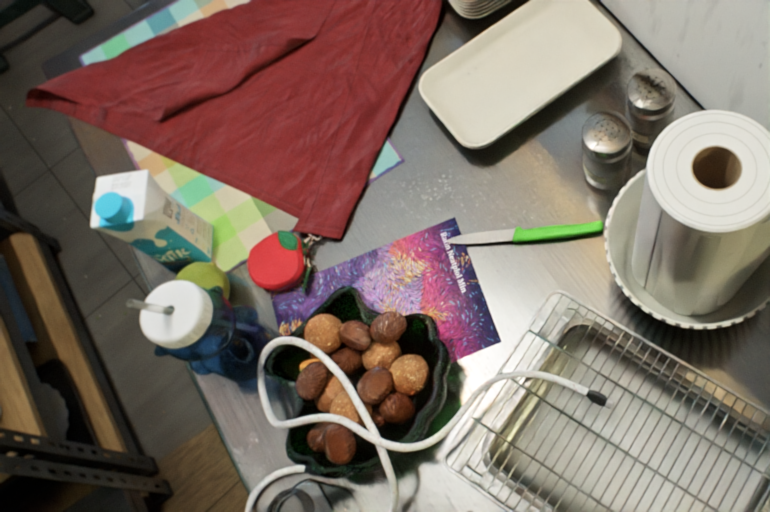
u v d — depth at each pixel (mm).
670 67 878
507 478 691
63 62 991
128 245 873
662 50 875
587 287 794
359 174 868
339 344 748
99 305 1751
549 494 682
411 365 711
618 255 743
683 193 562
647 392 744
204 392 792
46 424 1325
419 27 945
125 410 1644
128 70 968
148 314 667
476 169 864
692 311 733
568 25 920
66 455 1317
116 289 1763
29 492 1490
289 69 946
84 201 1869
